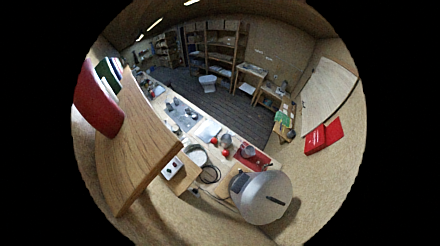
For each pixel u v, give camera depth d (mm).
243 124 1963
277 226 169
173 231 72
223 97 2409
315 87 557
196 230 116
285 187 215
